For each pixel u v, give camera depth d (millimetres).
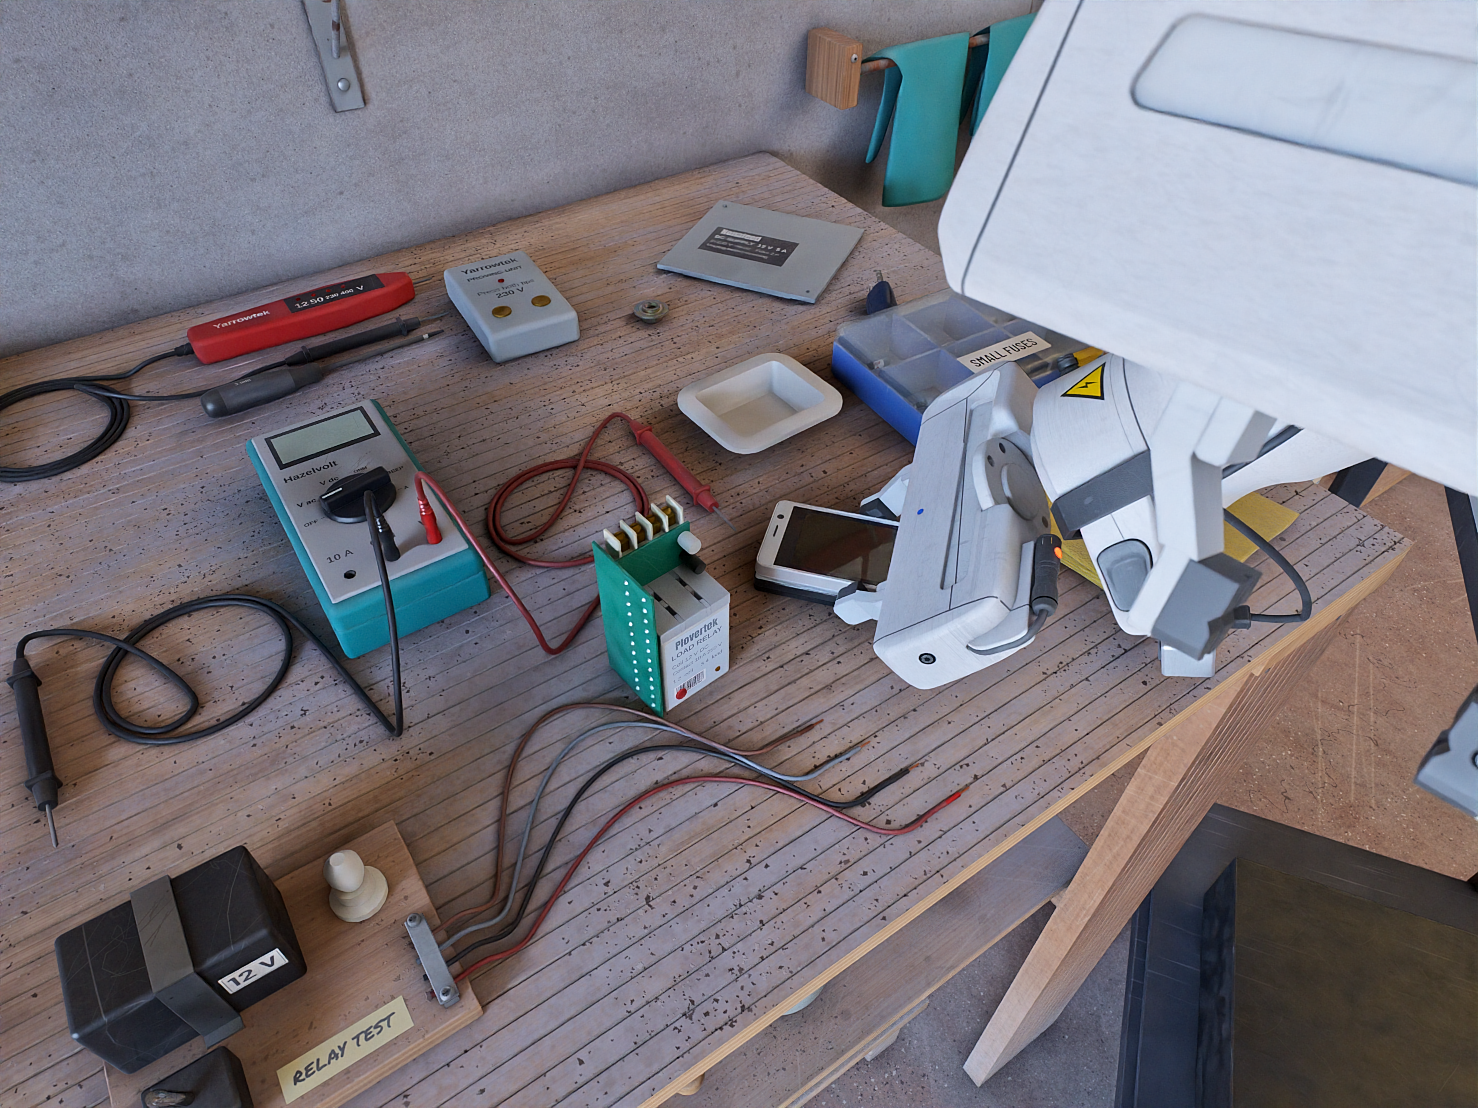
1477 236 134
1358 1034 933
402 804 457
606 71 855
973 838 448
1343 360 146
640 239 861
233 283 784
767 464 640
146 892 364
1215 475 181
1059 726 493
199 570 565
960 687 510
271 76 710
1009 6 1080
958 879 442
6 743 479
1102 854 769
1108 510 410
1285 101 150
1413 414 140
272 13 686
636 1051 381
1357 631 1720
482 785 465
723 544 585
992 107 179
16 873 431
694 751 479
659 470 634
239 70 696
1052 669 520
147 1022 347
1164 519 174
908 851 443
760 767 469
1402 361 141
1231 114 155
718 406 674
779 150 1019
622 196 922
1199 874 1155
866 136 1076
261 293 788
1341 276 145
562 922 418
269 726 488
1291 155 148
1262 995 958
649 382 705
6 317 706
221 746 479
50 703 496
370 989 385
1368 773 1510
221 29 675
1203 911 1118
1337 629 654
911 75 976
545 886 429
